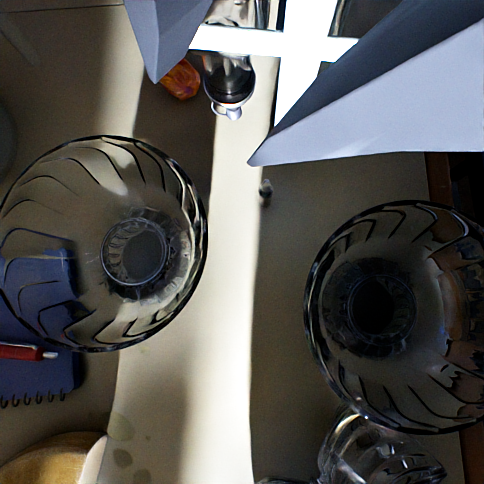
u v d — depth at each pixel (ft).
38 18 0.985
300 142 0.195
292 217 0.898
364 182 0.906
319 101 0.176
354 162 0.914
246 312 0.870
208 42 0.506
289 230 0.894
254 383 0.848
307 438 0.830
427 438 0.825
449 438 0.824
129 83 0.954
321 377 0.847
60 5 0.989
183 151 0.927
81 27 0.979
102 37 0.974
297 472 0.820
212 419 0.839
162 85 0.917
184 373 0.854
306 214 0.899
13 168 0.930
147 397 0.848
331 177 0.910
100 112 0.945
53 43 0.974
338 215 0.897
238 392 0.846
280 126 0.209
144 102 0.947
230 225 0.899
